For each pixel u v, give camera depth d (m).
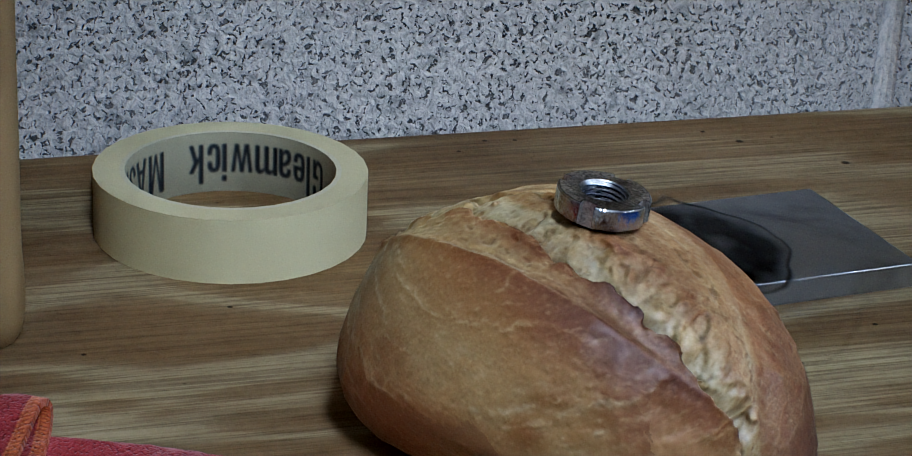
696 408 0.602
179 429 0.679
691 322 0.611
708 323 0.613
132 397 0.697
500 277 0.615
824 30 0.973
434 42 0.922
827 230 0.825
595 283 0.608
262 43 0.900
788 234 0.820
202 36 0.892
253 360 0.724
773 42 0.968
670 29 0.951
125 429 0.677
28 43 0.873
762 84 0.974
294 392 0.705
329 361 0.726
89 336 0.735
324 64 0.912
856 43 0.980
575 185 0.633
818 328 0.768
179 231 0.772
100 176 0.801
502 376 0.607
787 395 0.618
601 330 0.600
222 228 0.770
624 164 0.904
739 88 0.972
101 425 0.679
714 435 0.603
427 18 0.917
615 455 0.601
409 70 0.923
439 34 0.921
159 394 0.699
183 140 0.844
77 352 0.724
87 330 0.739
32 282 0.772
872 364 0.743
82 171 0.869
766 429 0.611
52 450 0.646
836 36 0.976
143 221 0.777
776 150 0.927
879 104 0.999
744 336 0.617
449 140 0.920
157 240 0.777
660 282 0.617
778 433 0.613
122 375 0.710
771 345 0.623
